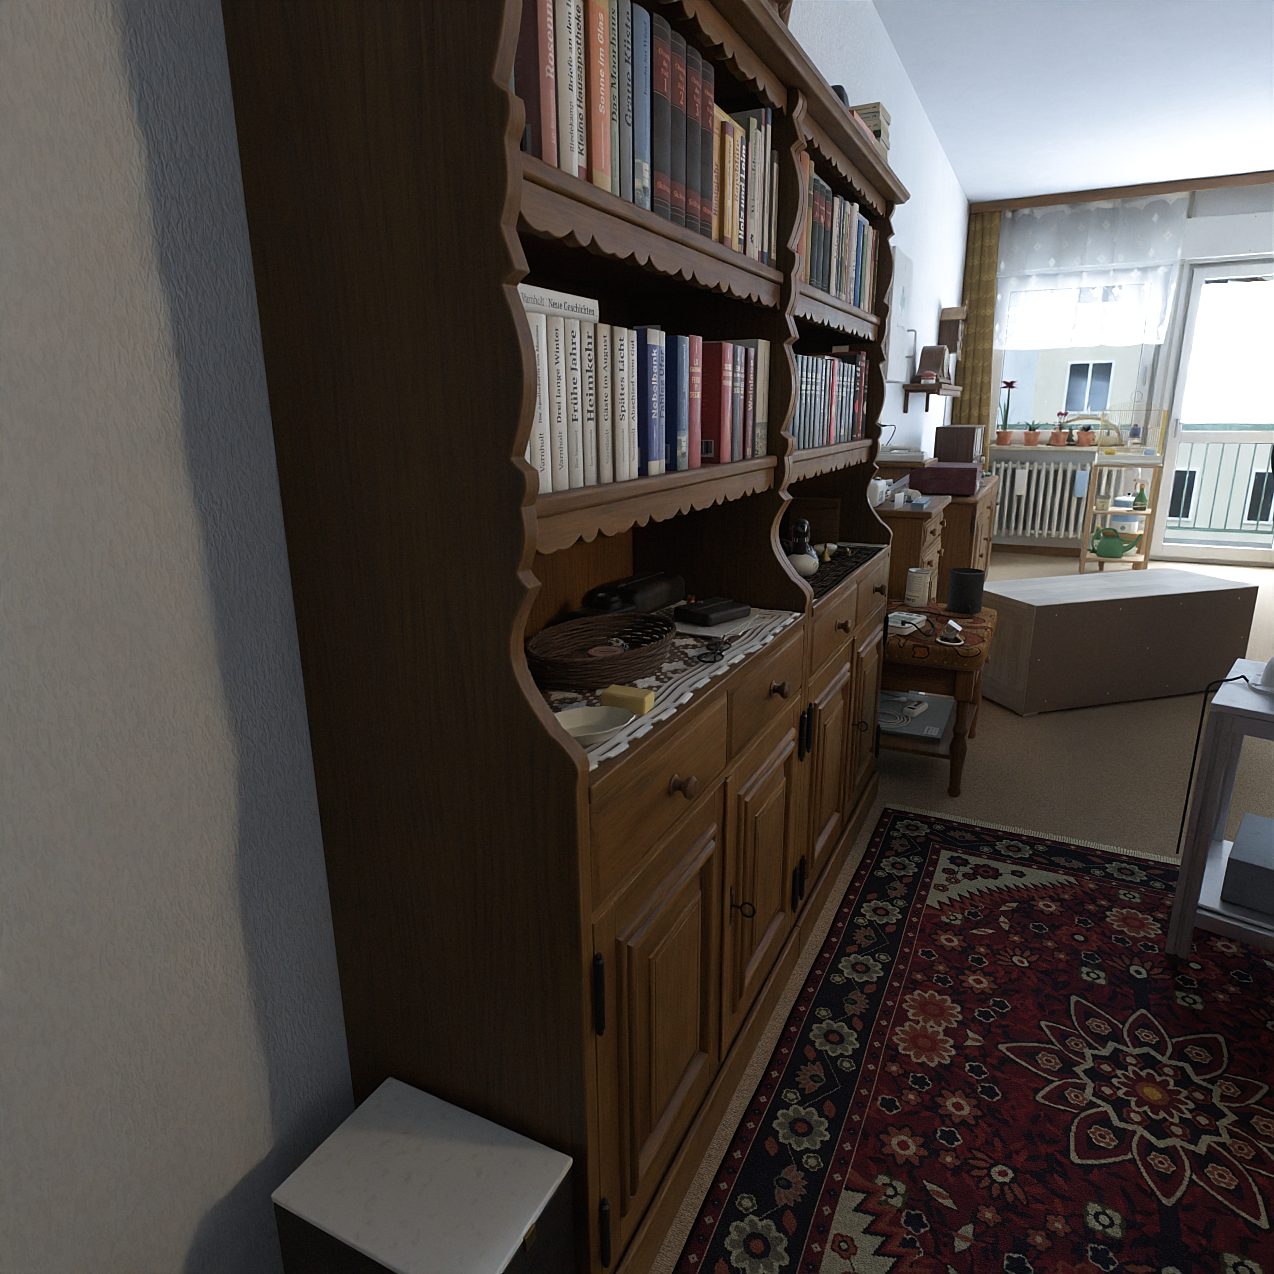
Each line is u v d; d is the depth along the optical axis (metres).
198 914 0.897
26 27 0.665
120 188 0.743
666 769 1.040
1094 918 1.942
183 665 0.849
